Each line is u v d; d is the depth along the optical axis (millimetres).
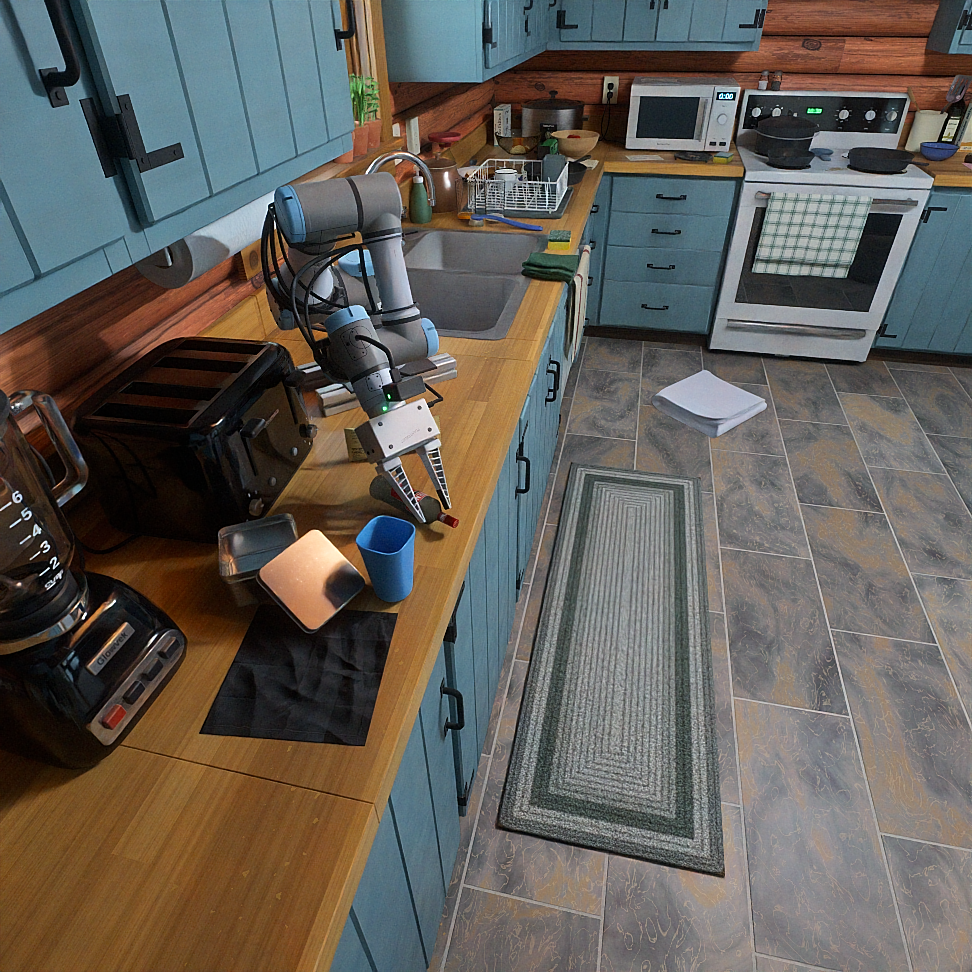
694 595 2034
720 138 2960
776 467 2578
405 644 780
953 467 2560
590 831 1469
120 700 658
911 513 2342
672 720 1691
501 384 1286
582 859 1430
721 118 2893
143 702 686
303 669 751
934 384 3091
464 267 2143
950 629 1919
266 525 889
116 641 661
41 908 556
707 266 3112
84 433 838
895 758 1602
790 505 2389
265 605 831
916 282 2947
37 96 522
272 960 525
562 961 1278
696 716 1697
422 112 2408
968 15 2564
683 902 1358
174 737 686
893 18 2873
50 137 539
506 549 1494
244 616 819
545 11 2736
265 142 848
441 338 1459
